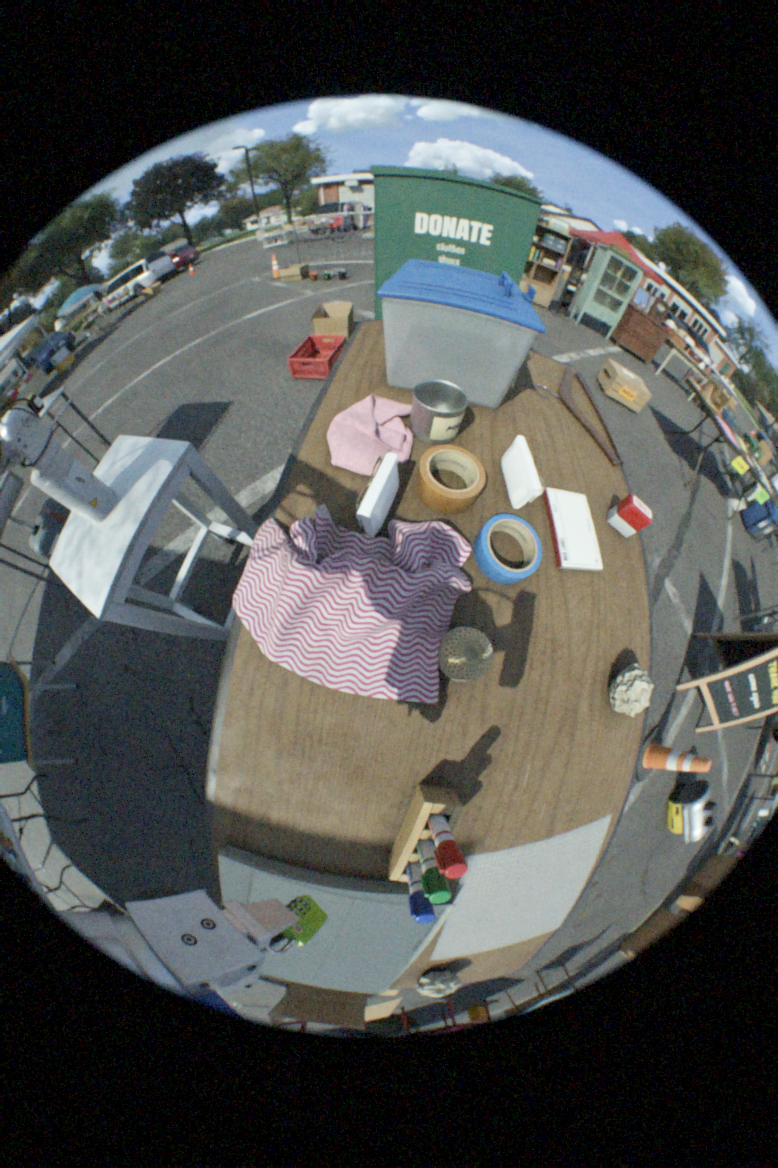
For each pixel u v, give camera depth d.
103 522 0.409
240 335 1.956
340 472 0.439
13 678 0.498
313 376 1.575
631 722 0.291
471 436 0.467
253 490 1.300
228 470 1.350
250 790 0.282
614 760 0.272
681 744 0.758
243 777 0.289
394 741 0.311
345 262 2.704
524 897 0.189
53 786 0.619
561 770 0.280
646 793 0.697
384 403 0.487
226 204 17.472
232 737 0.308
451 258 0.706
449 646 0.298
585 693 0.318
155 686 0.981
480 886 0.215
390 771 0.297
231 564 1.173
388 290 0.302
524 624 0.356
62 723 0.833
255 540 0.407
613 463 0.454
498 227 0.477
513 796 0.274
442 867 0.145
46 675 0.924
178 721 0.935
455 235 0.581
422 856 0.193
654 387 1.982
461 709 0.322
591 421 0.507
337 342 1.604
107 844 0.562
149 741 0.887
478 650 0.293
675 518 1.269
